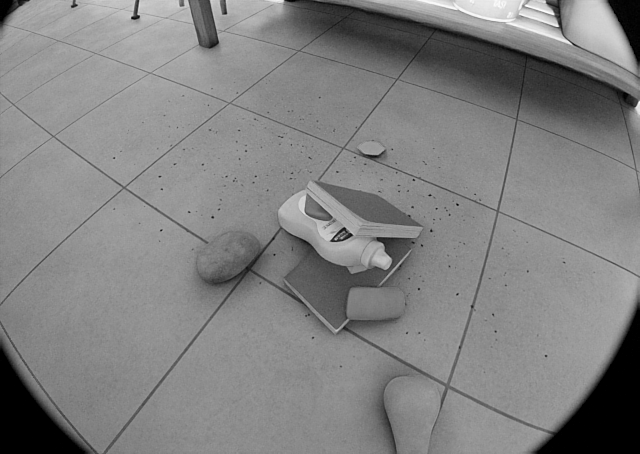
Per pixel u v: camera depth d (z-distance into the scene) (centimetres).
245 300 45.1
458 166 62.4
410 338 41.3
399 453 30.5
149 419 34.6
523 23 57.3
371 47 96.6
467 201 56.6
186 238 52.0
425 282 46.6
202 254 44.0
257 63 90.4
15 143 69.6
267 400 36.6
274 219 54.4
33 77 92.0
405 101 77.2
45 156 66.0
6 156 66.5
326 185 44.5
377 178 60.5
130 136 69.7
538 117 73.6
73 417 33.5
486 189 58.4
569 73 89.5
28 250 49.9
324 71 86.9
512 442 31.8
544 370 37.3
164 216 55.0
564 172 61.2
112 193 58.6
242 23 110.4
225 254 43.3
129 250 50.4
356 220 37.1
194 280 47.1
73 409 34.2
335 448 33.1
